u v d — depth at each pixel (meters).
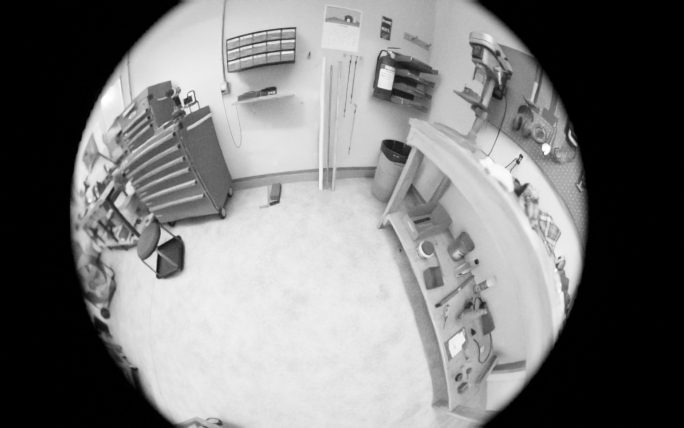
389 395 0.410
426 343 0.635
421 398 0.330
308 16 0.370
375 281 0.956
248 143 1.112
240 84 0.698
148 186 0.559
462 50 0.292
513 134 0.298
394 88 0.927
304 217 1.276
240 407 0.257
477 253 0.736
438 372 0.452
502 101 0.267
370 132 1.278
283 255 1.041
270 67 0.668
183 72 0.372
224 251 0.998
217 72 0.539
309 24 0.433
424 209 1.013
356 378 0.525
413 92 0.812
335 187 1.553
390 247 1.137
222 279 0.855
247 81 0.700
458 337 0.466
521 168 0.320
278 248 1.072
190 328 0.547
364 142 1.359
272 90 0.745
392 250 1.120
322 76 0.780
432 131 0.484
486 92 0.276
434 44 0.473
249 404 0.300
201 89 0.581
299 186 1.530
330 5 0.292
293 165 1.415
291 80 0.795
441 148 0.466
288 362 0.578
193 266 0.862
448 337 0.490
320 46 0.605
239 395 0.331
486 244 0.657
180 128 0.469
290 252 1.061
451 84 0.605
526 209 0.205
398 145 1.272
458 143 0.448
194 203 0.886
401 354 0.611
